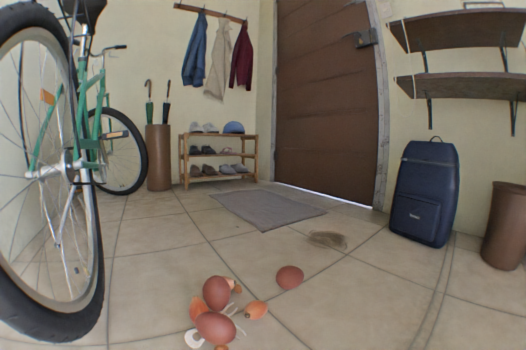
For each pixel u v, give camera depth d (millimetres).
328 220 842
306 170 1381
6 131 227
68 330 96
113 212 775
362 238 648
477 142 494
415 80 513
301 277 397
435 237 484
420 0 536
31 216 370
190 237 644
